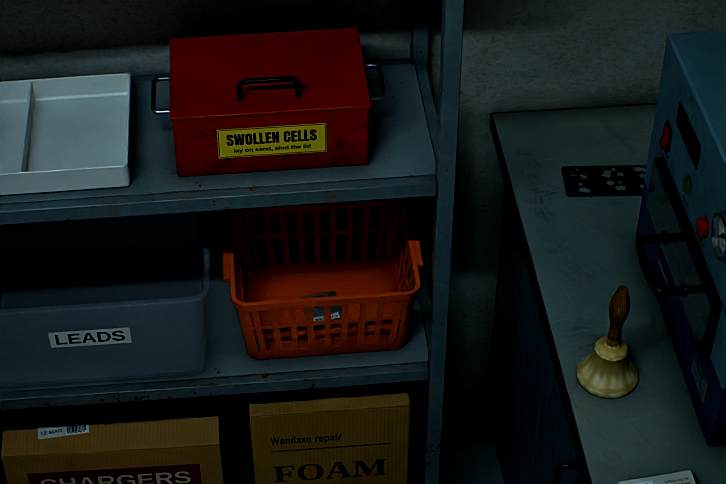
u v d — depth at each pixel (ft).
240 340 7.722
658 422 6.183
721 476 5.963
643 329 6.594
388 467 8.120
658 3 7.441
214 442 7.840
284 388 7.555
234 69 6.807
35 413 7.984
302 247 7.992
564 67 7.650
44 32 7.174
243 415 9.018
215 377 7.532
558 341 6.539
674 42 6.216
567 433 6.846
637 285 6.807
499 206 8.244
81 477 7.921
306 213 8.130
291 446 7.923
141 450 7.818
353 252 8.232
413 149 6.923
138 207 6.660
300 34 7.021
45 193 6.682
